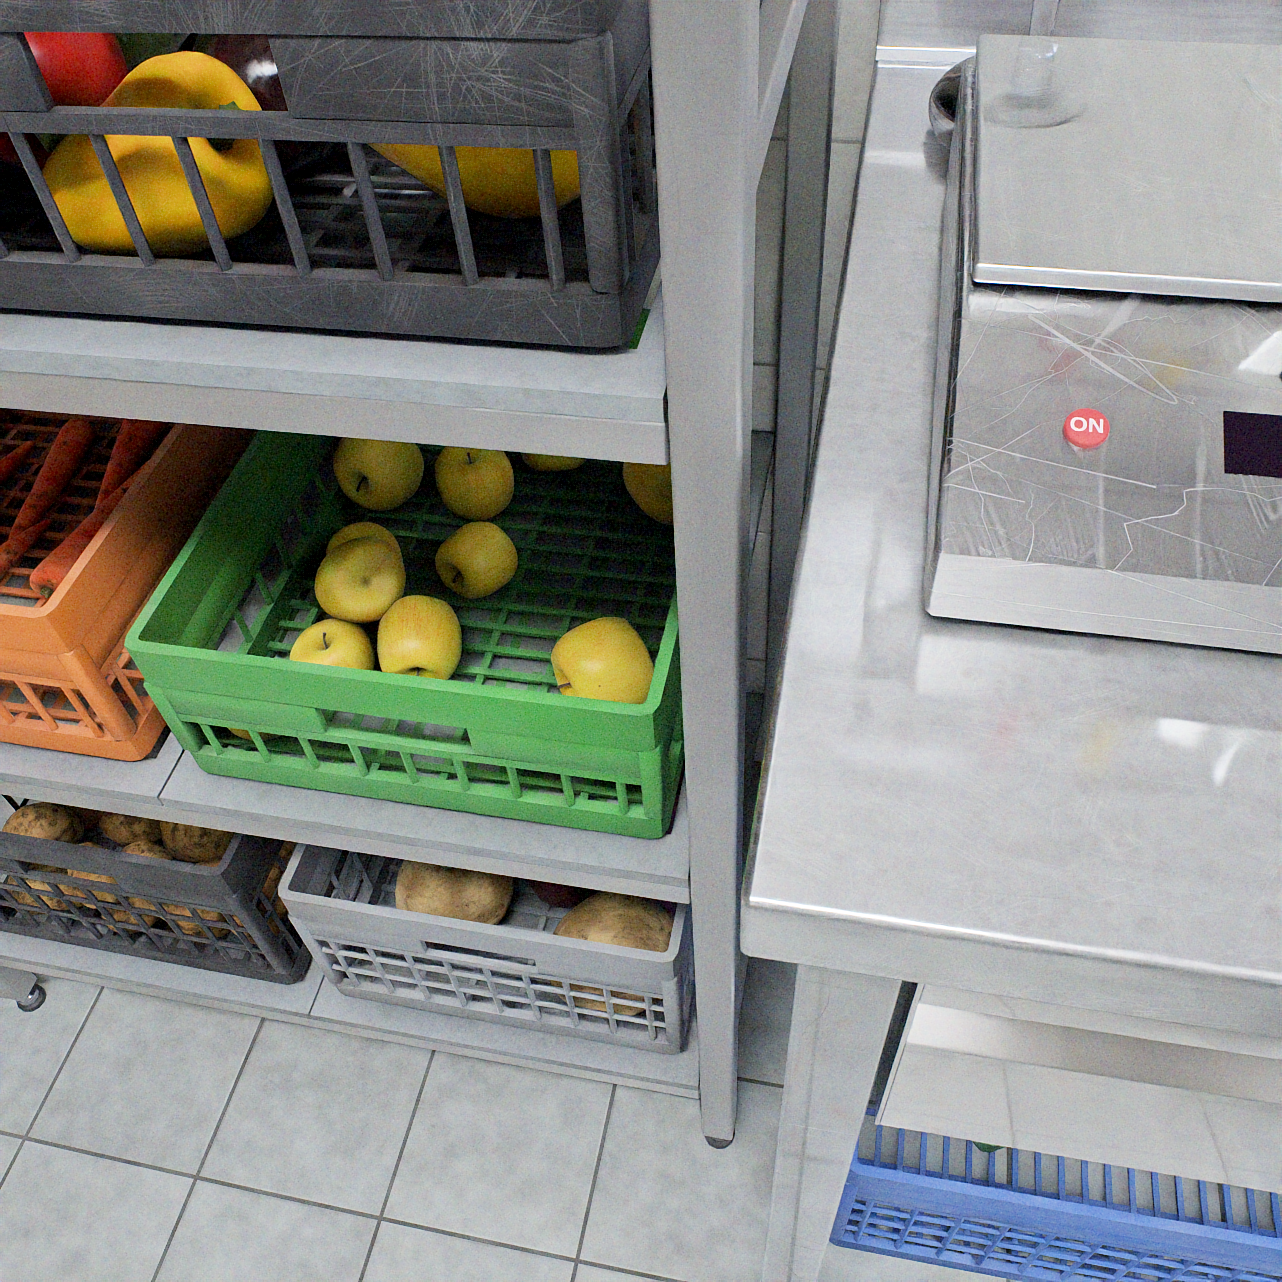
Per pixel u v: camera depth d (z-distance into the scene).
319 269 0.462
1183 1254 0.889
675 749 0.761
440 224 0.525
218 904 0.981
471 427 0.473
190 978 1.113
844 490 0.476
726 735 0.598
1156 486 0.396
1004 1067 0.467
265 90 0.510
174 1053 1.229
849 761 0.387
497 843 0.756
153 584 0.796
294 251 0.451
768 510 1.111
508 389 0.454
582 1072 1.051
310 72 0.393
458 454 0.925
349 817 0.775
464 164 0.436
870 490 0.475
